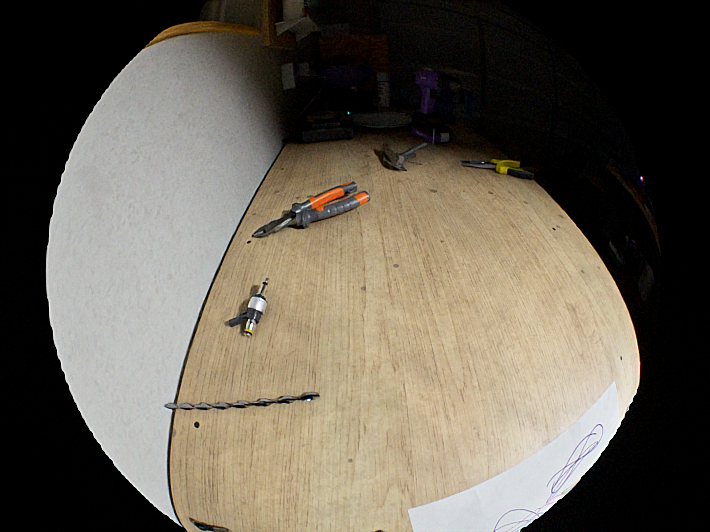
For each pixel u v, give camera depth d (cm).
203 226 34.9
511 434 18.2
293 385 24.2
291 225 43.0
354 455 19.1
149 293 22.5
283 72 69.6
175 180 27.1
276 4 42.8
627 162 197.9
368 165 58.6
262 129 59.1
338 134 72.1
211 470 17.0
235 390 23.6
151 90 17.1
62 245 8.8
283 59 71.3
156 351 22.4
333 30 142.8
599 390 17.8
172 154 25.6
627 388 14.6
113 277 16.8
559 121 237.3
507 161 57.8
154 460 15.2
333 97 113.7
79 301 11.5
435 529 12.5
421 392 22.9
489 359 24.4
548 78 192.5
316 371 25.2
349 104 95.3
